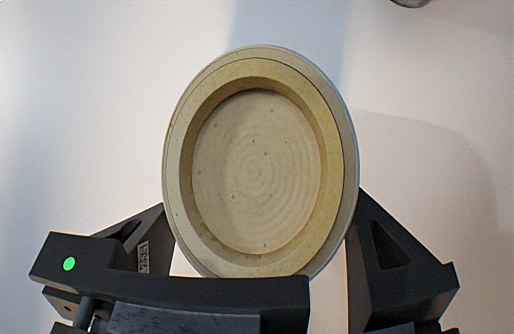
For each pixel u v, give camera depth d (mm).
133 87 231
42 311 234
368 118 148
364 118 150
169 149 105
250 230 96
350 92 157
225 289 64
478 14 115
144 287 72
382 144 141
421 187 124
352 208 82
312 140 92
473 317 85
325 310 138
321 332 136
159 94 219
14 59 312
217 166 107
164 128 212
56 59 278
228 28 203
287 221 91
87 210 231
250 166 101
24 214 264
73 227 234
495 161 97
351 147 86
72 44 271
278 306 55
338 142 79
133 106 228
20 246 260
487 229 93
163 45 225
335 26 167
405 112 137
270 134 100
